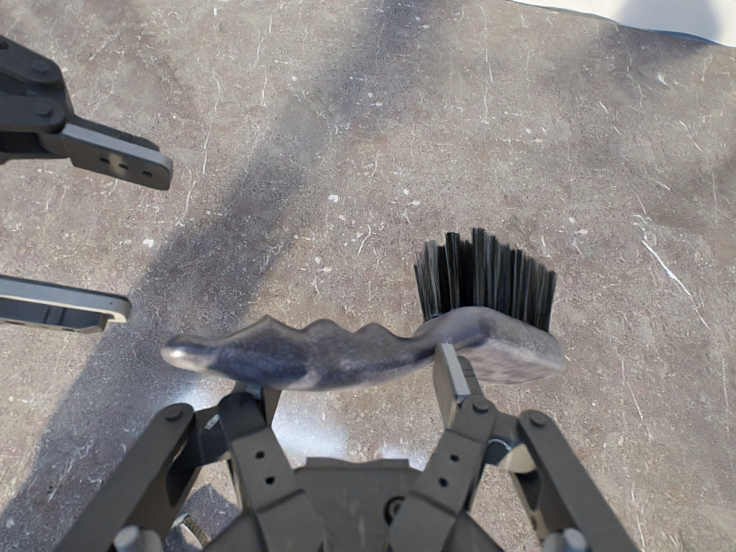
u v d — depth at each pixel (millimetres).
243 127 505
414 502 90
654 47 577
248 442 108
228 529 91
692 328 435
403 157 498
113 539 87
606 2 577
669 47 578
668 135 524
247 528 91
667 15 567
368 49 558
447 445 110
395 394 401
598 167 503
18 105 139
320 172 486
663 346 427
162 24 561
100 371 399
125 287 429
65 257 438
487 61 557
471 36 573
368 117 517
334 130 508
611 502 374
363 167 491
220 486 368
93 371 398
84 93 515
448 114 523
